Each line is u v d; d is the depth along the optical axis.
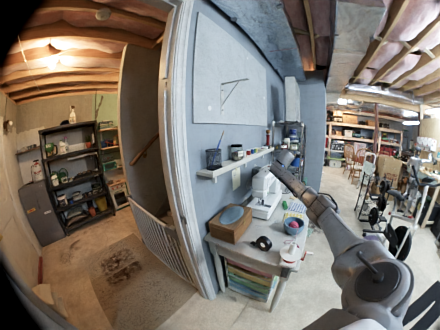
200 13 0.466
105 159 1.985
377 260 0.115
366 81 1.690
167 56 0.459
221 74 0.729
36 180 0.654
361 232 1.468
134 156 1.252
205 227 0.781
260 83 1.245
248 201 1.196
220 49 0.676
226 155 0.904
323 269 1.089
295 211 1.003
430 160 0.930
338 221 0.292
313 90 1.944
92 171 1.778
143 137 1.319
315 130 2.100
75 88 1.132
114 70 1.268
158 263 1.199
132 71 1.017
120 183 2.161
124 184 2.239
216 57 0.663
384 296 0.056
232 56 0.791
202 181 0.731
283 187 1.462
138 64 1.047
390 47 0.609
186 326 0.590
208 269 0.828
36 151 0.694
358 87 1.883
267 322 0.657
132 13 0.493
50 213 0.797
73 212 1.264
